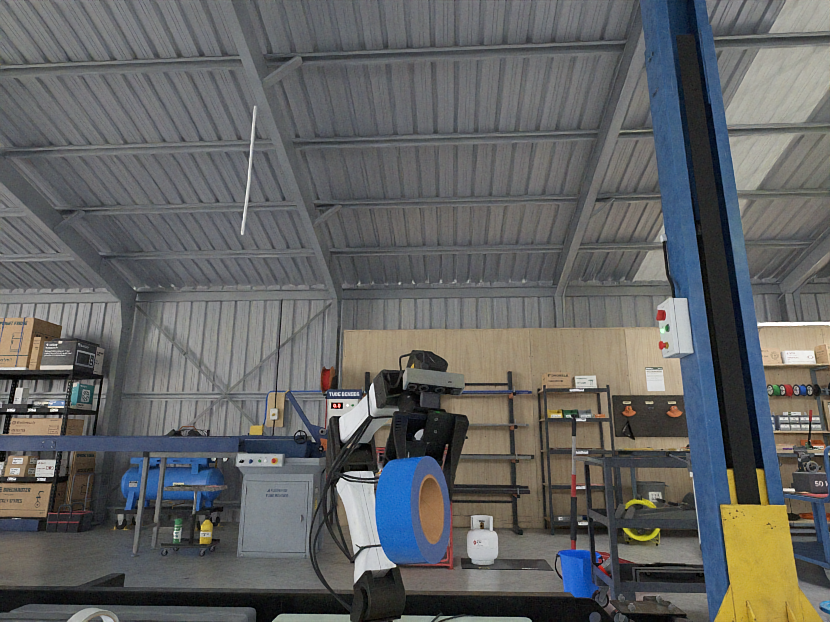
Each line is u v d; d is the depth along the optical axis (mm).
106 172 5692
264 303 7584
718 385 2480
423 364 828
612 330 6914
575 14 4092
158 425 7251
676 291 2627
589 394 6740
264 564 4439
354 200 5972
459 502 6483
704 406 2361
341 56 4419
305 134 5183
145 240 6743
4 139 5313
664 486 6064
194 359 7442
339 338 7289
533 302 7343
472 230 6471
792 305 6872
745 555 2188
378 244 6765
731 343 2423
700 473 2397
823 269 7030
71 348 6659
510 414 6662
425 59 4364
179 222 6414
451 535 4348
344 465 1070
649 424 6590
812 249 6501
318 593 1355
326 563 4485
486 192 5849
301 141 5158
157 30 4272
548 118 4958
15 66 4496
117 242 6792
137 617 1251
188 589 1396
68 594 1387
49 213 6023
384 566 954
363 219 6295
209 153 5459
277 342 7449
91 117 5084
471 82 4636
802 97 4704
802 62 4408
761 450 2306
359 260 7038
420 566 4387
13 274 7515
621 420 6622
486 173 5595
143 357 7521
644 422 6599
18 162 5587
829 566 3739
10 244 6875
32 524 6079
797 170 5478
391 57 4387
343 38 4301
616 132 4664
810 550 4237
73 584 3785
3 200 6122
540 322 7296
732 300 2634
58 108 4966
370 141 5199
